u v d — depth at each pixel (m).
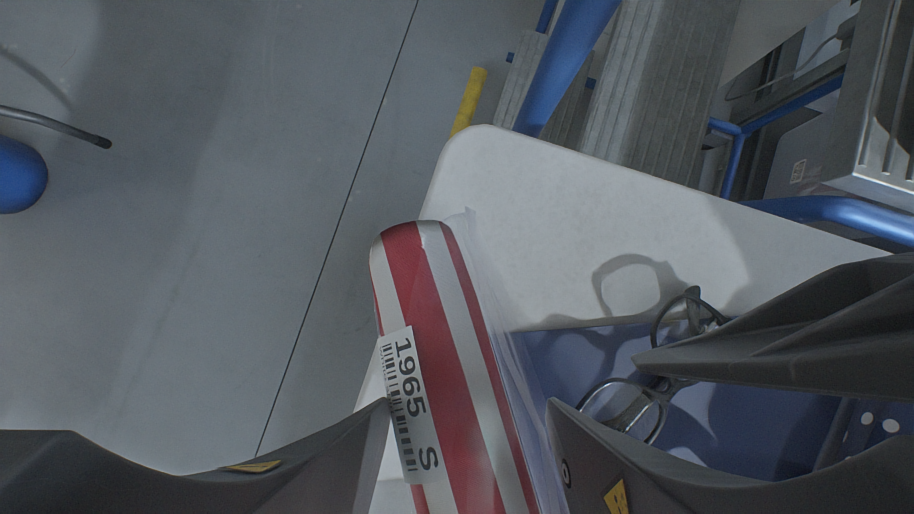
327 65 1.022
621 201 0.249
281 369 0.950
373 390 0.235
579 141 0.516
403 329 0.129
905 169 0.247
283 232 0.980
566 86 0.223
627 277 0.245
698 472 0.063
